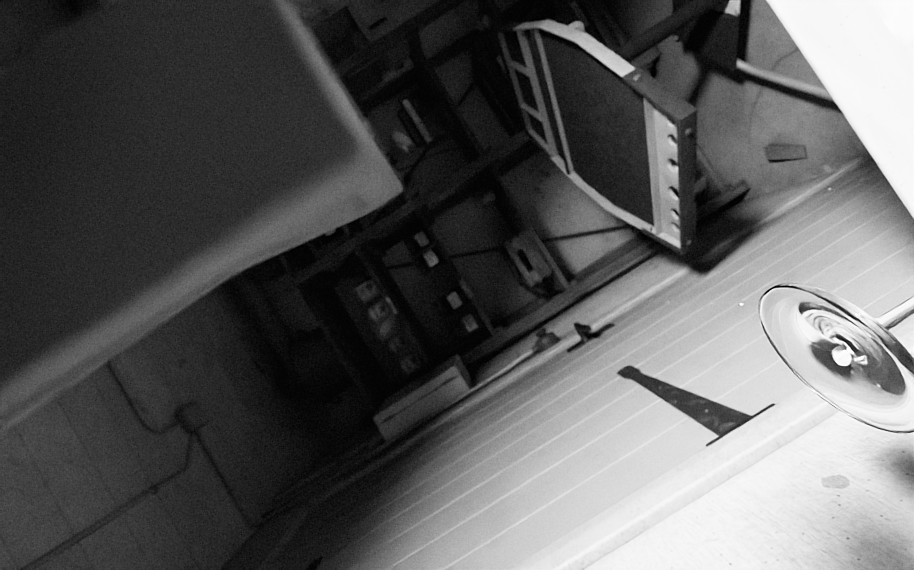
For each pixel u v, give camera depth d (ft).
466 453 3.215
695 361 2.424
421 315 7.615
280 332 7.250
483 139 7.670
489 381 4.839
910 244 2.240
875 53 1.124
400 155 5.676
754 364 2.039
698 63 5.620
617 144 3.595
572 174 4.799
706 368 2.275
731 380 2.027
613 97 3.255
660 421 2.057
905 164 1.208
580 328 3.915
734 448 1.505
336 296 7.506
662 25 4.258
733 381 2.009
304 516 4.254
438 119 7.102
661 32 4.260
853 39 1.152
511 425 3.208
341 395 7.622
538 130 5.094
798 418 1.461
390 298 6.180
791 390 1.706
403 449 4.414
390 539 2.597
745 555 1.177
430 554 2.159
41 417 3.553
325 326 6.177
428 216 6.731
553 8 7.244
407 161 7.706
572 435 2.465
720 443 1.583
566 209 7.577
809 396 1.528
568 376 3.493
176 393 5.052
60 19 7.457
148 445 4.321
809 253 2.922
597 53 3.019
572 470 2.111
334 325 6.545
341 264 7.693
